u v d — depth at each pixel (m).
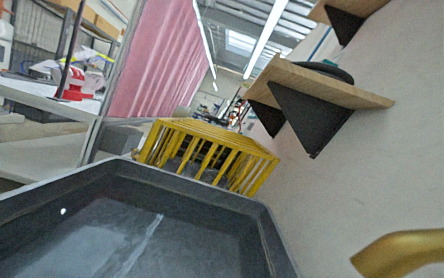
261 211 0.422
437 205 0.190
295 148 0.572
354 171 0.313
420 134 0.245
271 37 3.980
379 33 0.483
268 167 0.497
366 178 0.284
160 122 0.472
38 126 1.878
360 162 0.311
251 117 1.855
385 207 0.236
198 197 0.431
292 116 0.424
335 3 0.597
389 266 0.097
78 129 2.195
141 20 0.619
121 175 0.422
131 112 0.890
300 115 0.422
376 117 0.333
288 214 0.419
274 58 0.301
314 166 0.428
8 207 0.212
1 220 0.212
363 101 0.329
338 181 0.334
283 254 0.279
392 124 0.294
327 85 0.311
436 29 0.316
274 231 0.333
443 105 0.238
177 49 1.006
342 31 0.634
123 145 1.403
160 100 1.153
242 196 0.425
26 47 1.757
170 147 0.498
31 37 1.895
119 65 0.659
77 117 0.747
